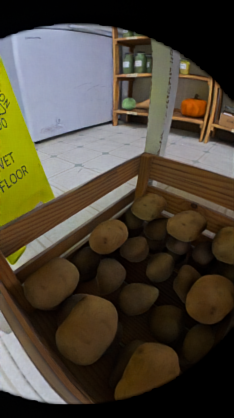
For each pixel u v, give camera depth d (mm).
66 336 184
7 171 397
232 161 846
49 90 1106
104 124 1688
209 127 1017
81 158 983
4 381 237
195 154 935
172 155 934
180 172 357
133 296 267
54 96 1152
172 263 314
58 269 253
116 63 1260
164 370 143
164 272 300
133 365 159
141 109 1488
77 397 90
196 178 336
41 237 507
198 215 326
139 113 1340
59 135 1456
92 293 354
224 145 1062
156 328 227
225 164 816
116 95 1431
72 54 1073
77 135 1406
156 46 263
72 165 913
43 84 1058
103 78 1350
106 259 321
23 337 122
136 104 1494
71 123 1358
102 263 315
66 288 243
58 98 1179
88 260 333
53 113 1211
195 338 202
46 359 117
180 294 278
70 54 1064
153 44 264
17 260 443
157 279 301
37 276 247
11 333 306
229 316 220
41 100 1105
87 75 1238
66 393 91
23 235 254
